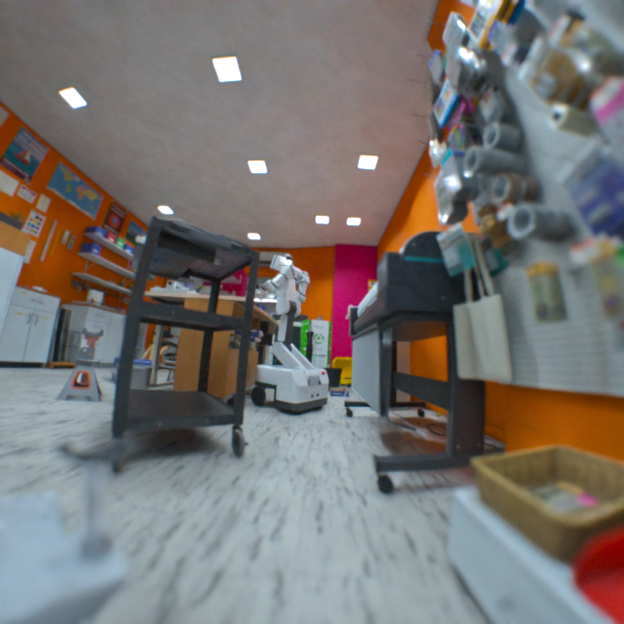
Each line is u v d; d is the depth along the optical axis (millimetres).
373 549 478
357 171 3028
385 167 2913
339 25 1405
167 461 842
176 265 1236
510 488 315
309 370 2110
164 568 353
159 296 1958
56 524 259
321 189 3440
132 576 312
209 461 912
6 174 1813
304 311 5041
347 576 394
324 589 359
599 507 286
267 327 3123
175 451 949
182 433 1185
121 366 785
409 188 3129
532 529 258
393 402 1918
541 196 629
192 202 3793
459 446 788
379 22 1360
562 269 562
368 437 1393
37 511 268
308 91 1977
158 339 2040
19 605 105
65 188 2623
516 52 506
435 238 967
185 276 1562
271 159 2876
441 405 1107
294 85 1919
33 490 442
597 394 444
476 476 415
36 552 169
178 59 1606
